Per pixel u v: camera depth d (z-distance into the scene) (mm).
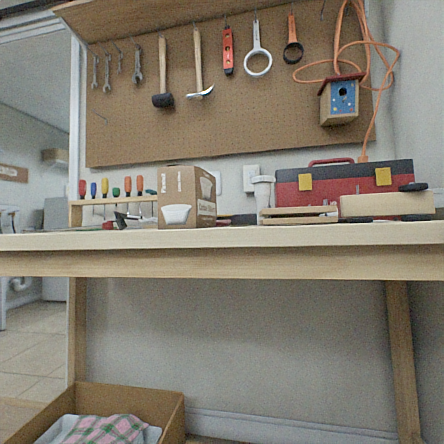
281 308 891
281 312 890
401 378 730
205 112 970
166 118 1003
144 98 1031
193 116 979
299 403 855
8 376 1317
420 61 694
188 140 976
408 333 727
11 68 1968
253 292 915
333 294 859
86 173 1104
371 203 403
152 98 952
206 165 990
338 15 862
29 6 1187
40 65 1945
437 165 647
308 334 866
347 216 413
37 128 2866
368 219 388
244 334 911
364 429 806
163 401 845
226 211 959
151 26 1050
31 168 2768
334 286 860
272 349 887
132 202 962
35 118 2847
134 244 419
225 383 912
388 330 816
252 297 915
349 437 805
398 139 824
